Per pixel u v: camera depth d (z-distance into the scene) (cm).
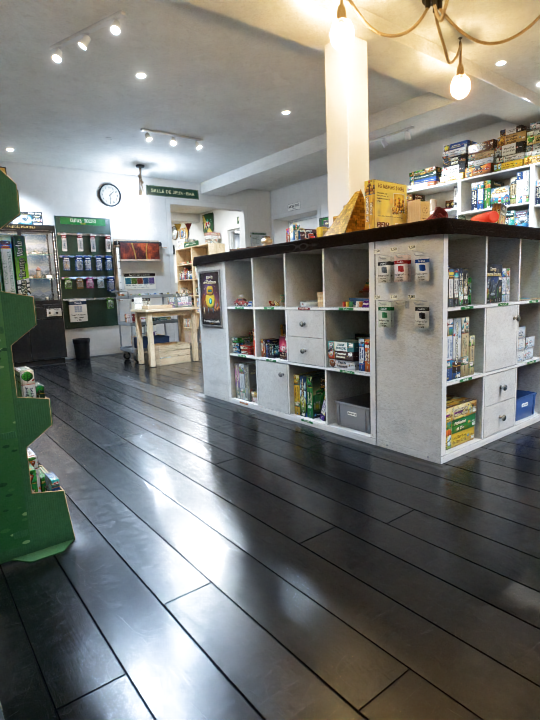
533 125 468.6
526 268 288.9
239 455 251.4
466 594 131.6
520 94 417.6
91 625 125.0
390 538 162.8
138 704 100.0
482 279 239.1
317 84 417.2
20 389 158.9
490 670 105.2
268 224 869.5
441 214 236.8
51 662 112.5
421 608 126.7
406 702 97.9
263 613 127.3
